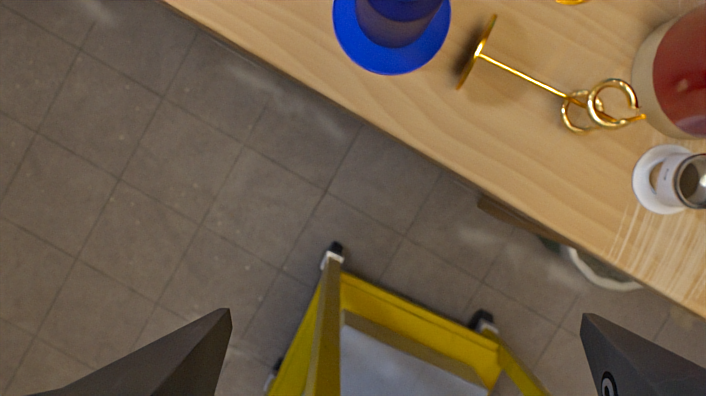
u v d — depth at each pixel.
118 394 0.092
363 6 0.279
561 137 0.343
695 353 1.231
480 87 0.340
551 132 0.343
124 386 0.095
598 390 0.116
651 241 0.349
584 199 0.346
